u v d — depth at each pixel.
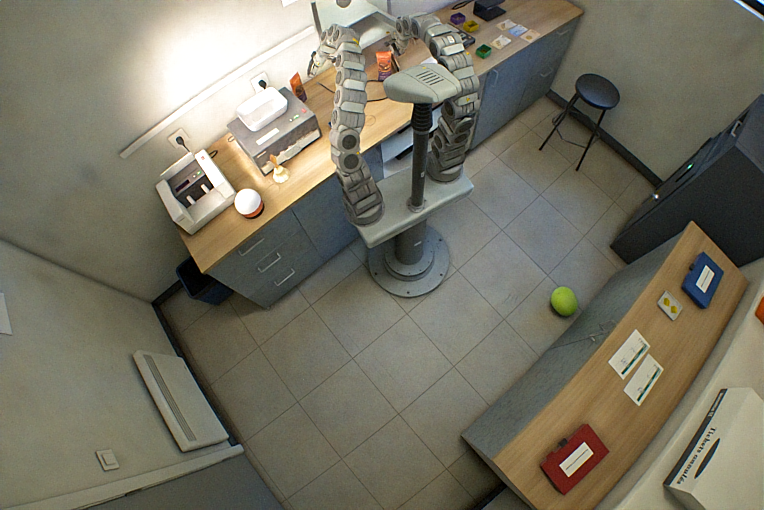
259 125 1.501
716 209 1.405
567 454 1.086
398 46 1.401
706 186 1.392
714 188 1.357
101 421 1.147
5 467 0.654
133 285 2.066
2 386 0.814
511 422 1.410
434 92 0.834
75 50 0.960
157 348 1.985
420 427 1.997
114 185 1.489
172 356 1.947
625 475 1.050
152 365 1.674
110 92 1.172
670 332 1.231
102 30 0.981
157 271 2.146
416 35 1.160
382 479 1.896
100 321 1.601
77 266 1.629
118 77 1.153
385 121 1.702
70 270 1.607
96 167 1.353
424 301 2.286
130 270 1.957
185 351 2.271
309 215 1.787
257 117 1.556
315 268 2.320
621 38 1.931
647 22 1.707
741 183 1.214
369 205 1.483
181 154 1.658
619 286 1.788
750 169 1.141
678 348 1.202
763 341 0.690
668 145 2.138
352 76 1.196
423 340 2.194
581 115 2.672
